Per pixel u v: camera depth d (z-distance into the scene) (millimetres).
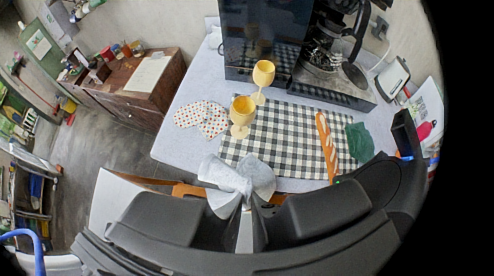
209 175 123
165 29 731
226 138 369
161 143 398
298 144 316
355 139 231
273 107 390
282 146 325
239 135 364
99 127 1645
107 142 1488
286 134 339
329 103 352
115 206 278
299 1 176
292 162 296
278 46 291
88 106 1800
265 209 55
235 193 126
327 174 247
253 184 109
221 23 292
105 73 813
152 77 710
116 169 1278
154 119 959
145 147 1372
